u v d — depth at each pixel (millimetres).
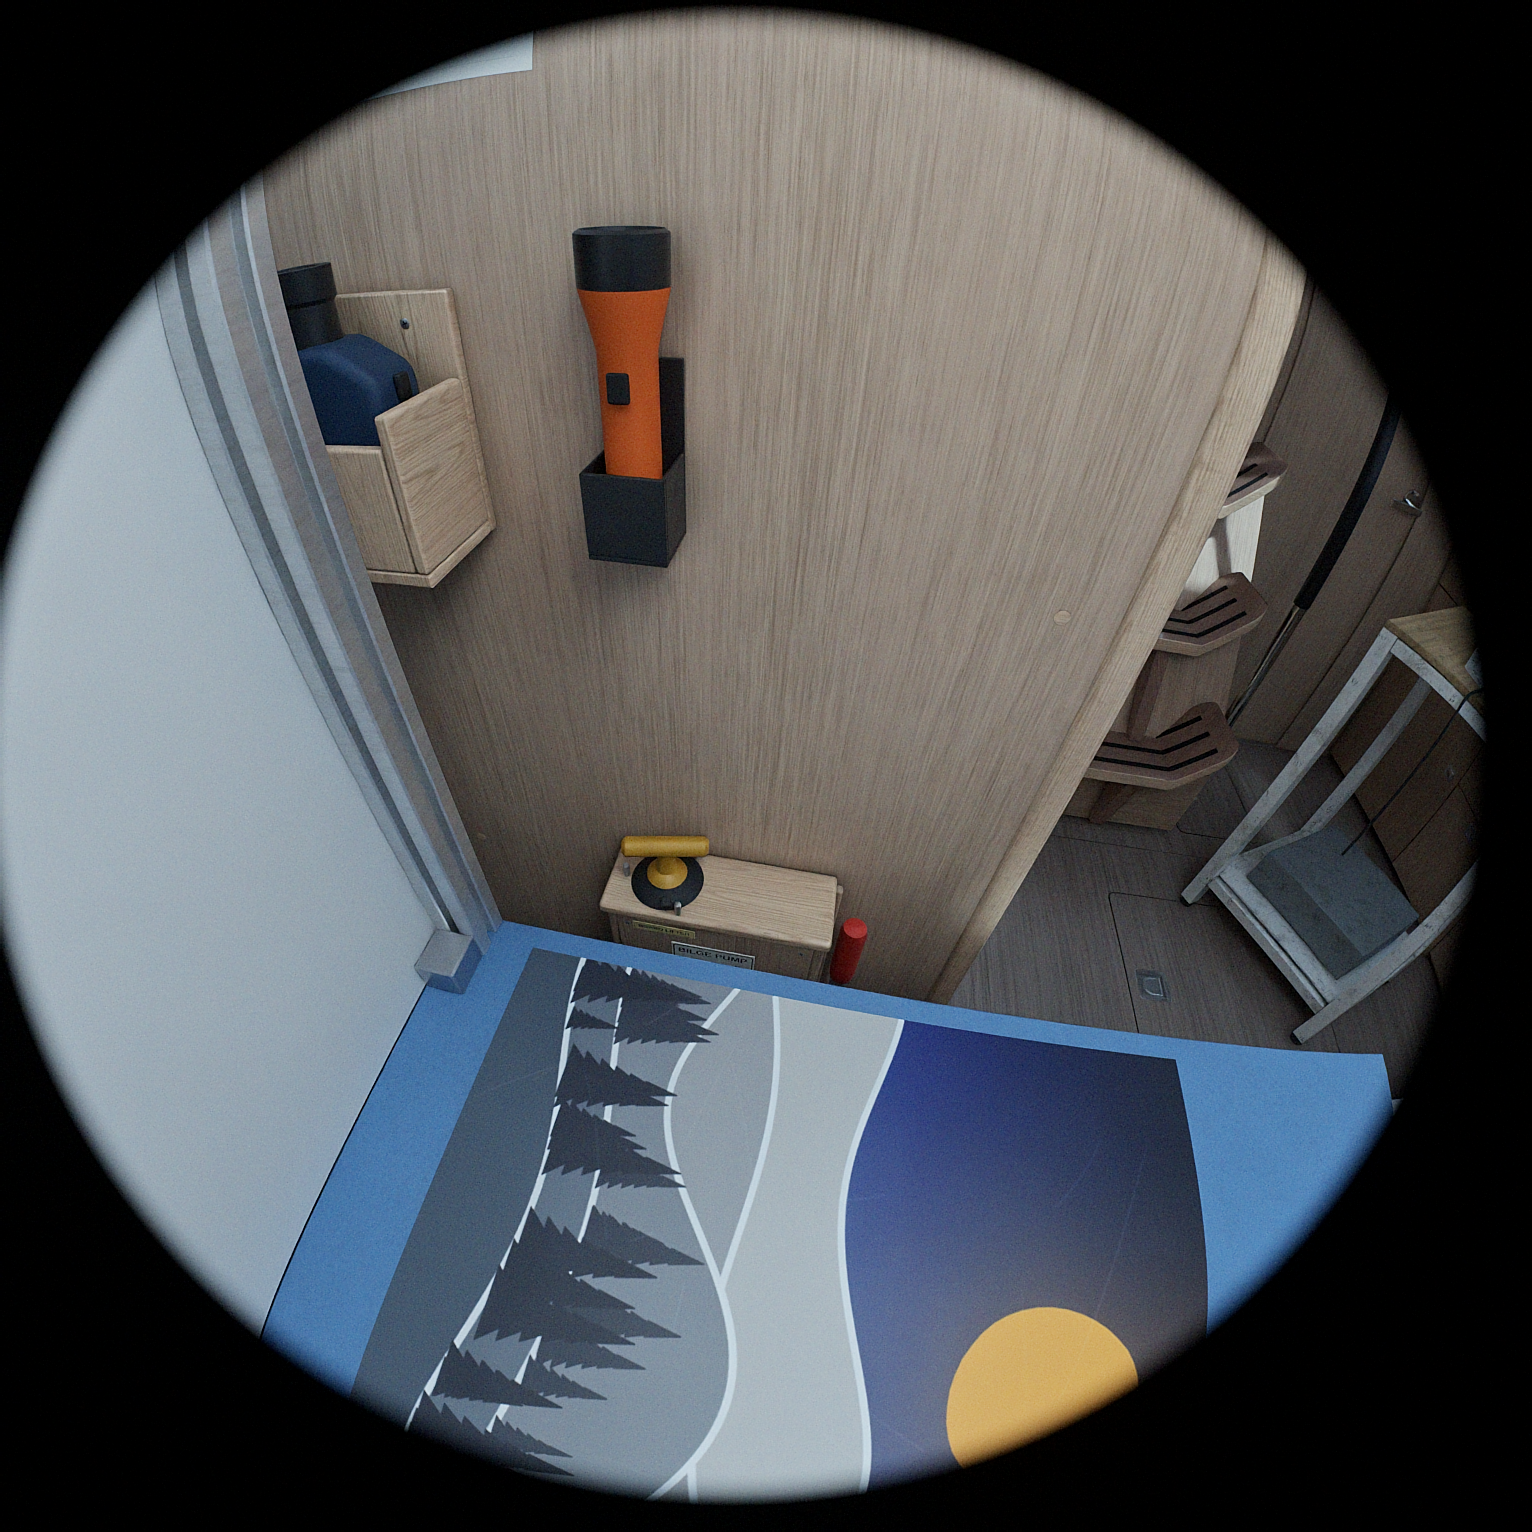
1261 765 1983
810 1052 525
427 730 688
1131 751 1564
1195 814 1821
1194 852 1718
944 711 546
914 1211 440
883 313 357
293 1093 397
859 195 318
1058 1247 419
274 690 347
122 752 259
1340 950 1250
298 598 335
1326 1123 467
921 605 483
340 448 372
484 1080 499
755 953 711
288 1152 394
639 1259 414
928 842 662
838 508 444
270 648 339
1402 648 986
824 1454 329
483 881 556
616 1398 352
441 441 409
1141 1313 380
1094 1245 418
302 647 350
